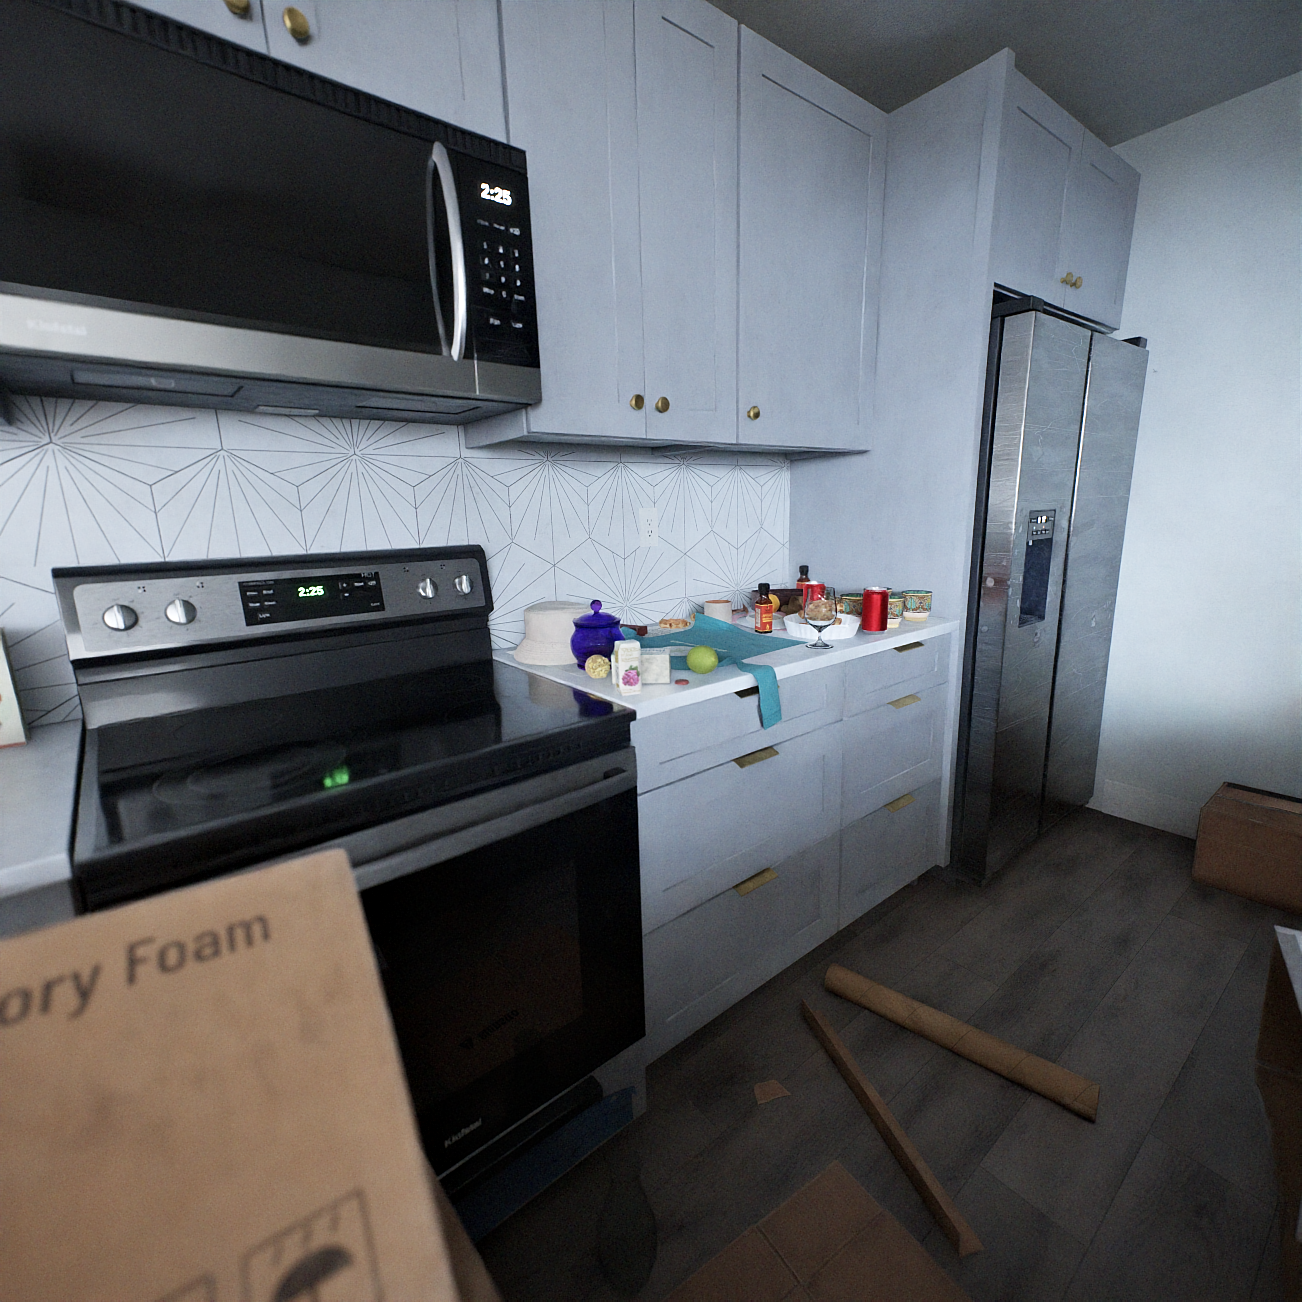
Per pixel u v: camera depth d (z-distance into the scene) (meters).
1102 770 2.671
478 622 1.586
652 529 1.973
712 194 1.544
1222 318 2.208
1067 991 1.729
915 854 2.030
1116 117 2.188
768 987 1.759
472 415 1.404
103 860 0.721
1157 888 2.168
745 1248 1.151
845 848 1.760
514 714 1.157
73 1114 0.446
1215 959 1.842
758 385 1.728
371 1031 0.525
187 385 1.053
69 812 0.824
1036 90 1.798
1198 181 2.209
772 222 1.676
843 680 1.642
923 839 2.050
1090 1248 1.156
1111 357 2.078
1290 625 2.190
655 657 1.322
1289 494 2.147
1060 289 2.069
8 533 1.122
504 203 1.164
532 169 1.259
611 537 1.889
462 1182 1.058
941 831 2.093
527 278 1.209
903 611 1.951
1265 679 2.256
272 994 0.528
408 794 0.946
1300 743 2.217
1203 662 2.373
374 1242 0.436
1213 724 2.379
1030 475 1.848
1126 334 2.404
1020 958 1.852
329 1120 0.477
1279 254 2.093
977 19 1.719
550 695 1.269
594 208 1.358
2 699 1.054
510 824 0.977
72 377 1.028
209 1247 0.416
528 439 1.630
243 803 0.831
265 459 1.331
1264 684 2.260
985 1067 1.490
